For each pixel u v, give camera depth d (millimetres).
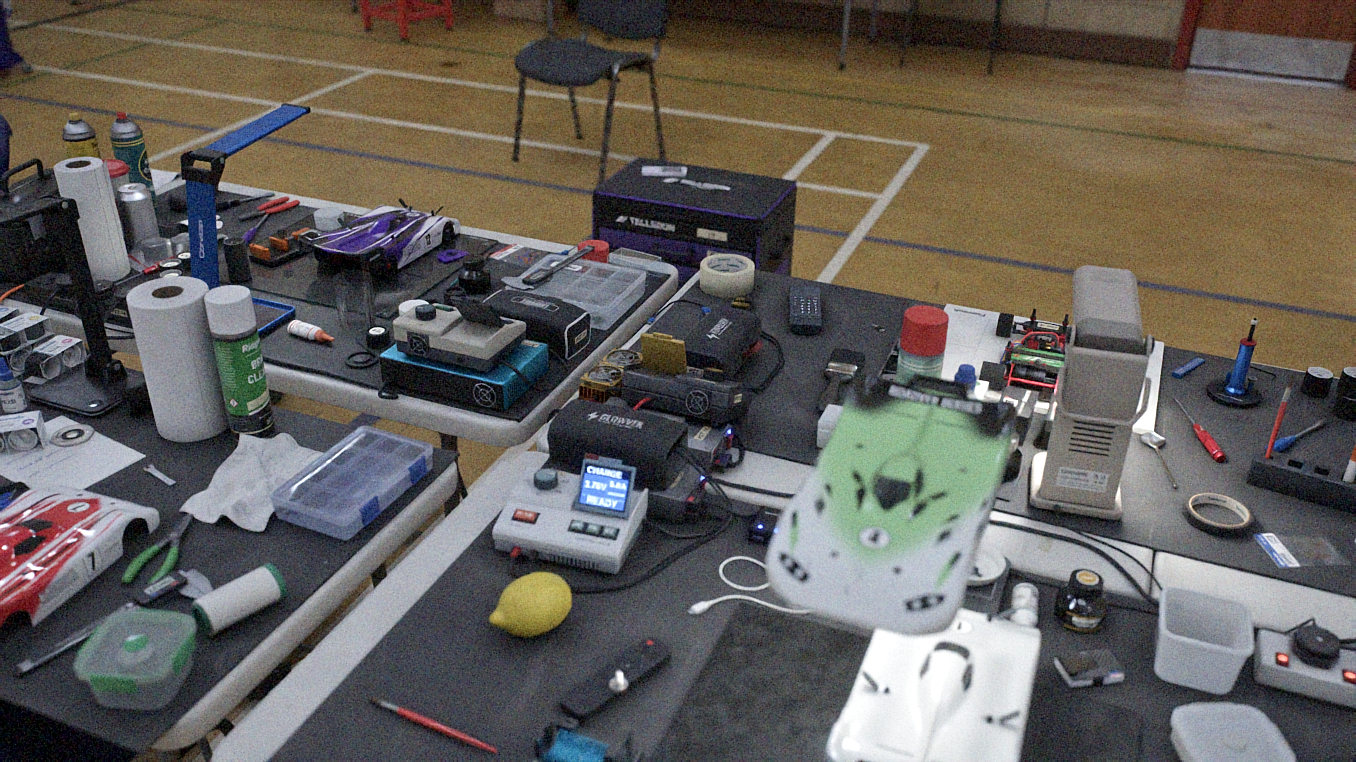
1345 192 4991
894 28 7220
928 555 1024
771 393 1950
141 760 2207
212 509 1638
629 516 1545
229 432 1822
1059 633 1446
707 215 3362
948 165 5222
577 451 1640
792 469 1761
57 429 1820
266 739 1285
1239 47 6632
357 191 4836
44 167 5035
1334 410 1912
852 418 1217
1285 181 5101
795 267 4229
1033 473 1721
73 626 1433
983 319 2175
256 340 1738
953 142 5508
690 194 3452
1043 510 1671
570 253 2455
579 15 5179
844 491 1106
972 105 6042
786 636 1426
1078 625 1439
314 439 1808
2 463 1737
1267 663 1356
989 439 1184
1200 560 1581
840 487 1112
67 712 1312
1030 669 1241
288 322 2152
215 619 1400
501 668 1380
